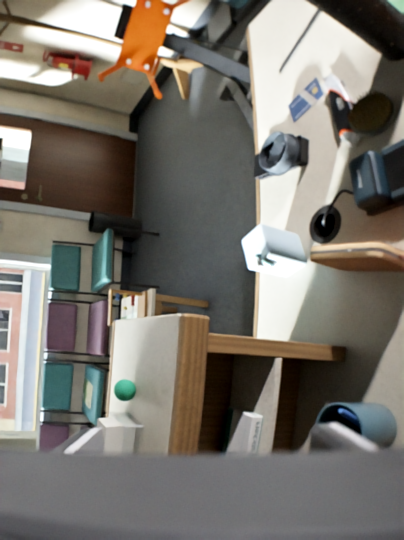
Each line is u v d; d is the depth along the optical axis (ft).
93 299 10.818
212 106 6.725
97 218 9.944
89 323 9.947
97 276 9.443
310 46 1.719
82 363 10.122
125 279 11.078
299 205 1.946
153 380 1.491
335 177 1.670
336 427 0.313
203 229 7.124
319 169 1.776
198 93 7.262
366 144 1.456
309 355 1.535
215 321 6.610
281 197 2.095
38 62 8.568
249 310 5.664
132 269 10.965
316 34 1.656
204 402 1.732
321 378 1.767
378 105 1.295
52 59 8.196
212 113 6.736
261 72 2.192
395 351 1.351
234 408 1.652
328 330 1.740
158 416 1.421
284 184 2.063
